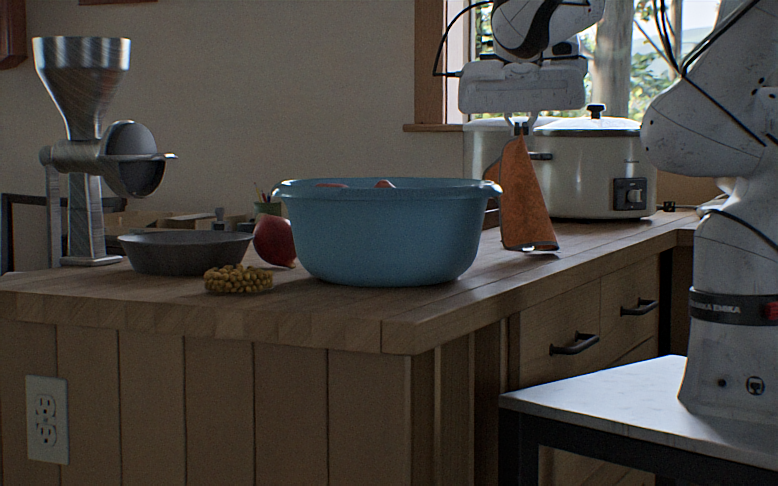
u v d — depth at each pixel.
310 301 1.464
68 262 1.827
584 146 2.530
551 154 2.567
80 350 1.543
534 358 1.750
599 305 2.052
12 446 1.609
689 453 1.331
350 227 1.534
